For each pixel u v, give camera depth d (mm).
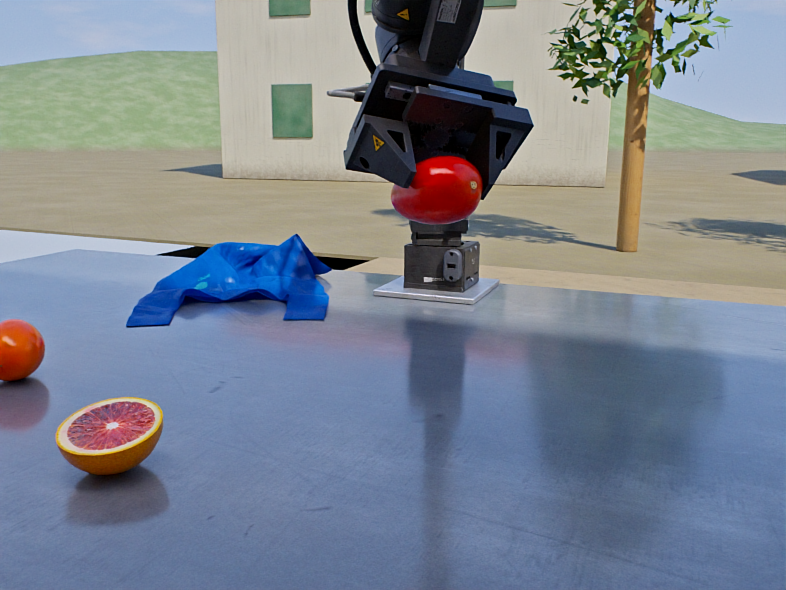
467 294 1076
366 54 537
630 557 427
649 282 5581
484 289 1110
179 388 704
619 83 6752
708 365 780
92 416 538
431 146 520
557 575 409
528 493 502
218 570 412
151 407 549
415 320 962
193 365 774
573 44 6919
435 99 484
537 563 420
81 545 437
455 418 633
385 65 482
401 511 477
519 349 835
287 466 541
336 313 998
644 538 447
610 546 438
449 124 505
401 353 818
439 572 411
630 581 404
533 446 577
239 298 1085
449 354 815
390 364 780
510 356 809
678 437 595
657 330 918
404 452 565
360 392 695
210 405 661
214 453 562
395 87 486
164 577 406
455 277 1075
